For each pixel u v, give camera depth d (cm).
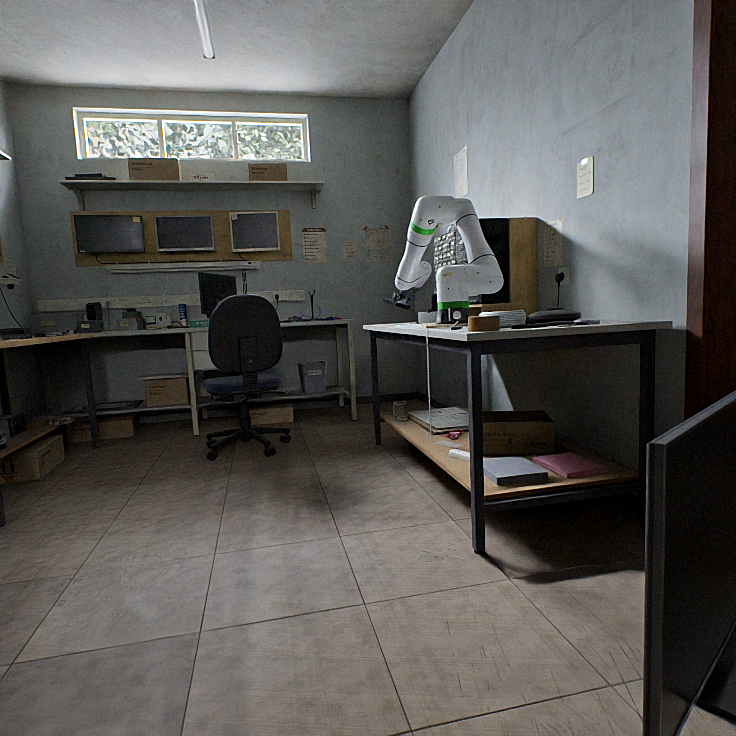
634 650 119.1
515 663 116.8
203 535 194.4
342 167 430.3
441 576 156.2
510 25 261.8
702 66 153.3
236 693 111.8
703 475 90.4
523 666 115.7
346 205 434.3
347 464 275.9
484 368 322.4
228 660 122.7
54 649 130.1
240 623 137.3
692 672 92.2
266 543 184.9
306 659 121.6
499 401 305.1
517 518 195.6
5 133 367.2
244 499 230.7
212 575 163.8
